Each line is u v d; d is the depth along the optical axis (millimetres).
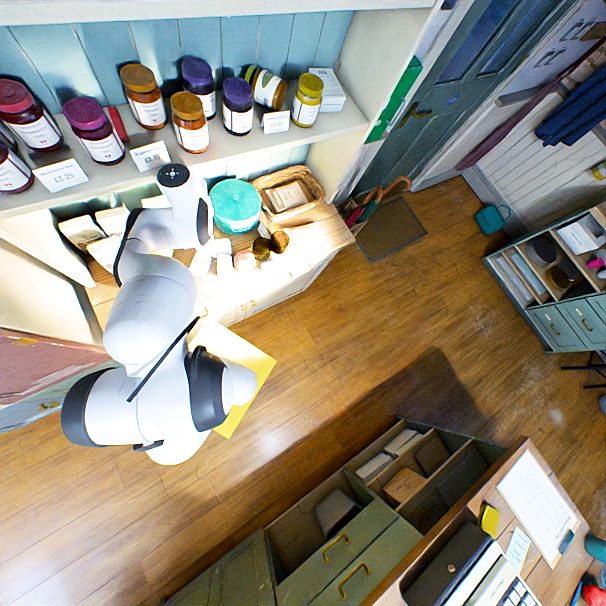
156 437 330
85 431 310
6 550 1258
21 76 510
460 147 2174
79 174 540
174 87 661
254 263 981
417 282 2295
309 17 668
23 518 1305
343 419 1795
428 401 1974
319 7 451
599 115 1820
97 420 310
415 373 2021
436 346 2137
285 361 1830
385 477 1375
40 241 654
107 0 327
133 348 311
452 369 2104
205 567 1399
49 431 1431
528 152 2339
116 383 327
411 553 848
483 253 2584
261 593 1025
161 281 364
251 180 1147
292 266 1070
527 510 948
